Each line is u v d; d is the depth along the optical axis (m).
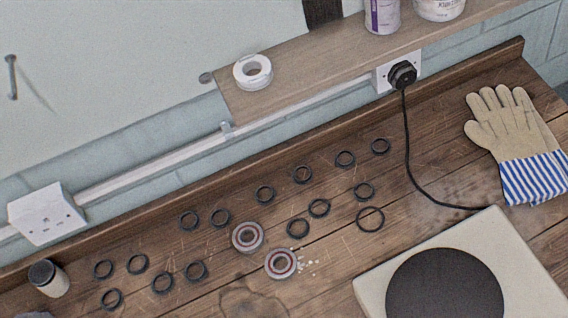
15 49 0.643
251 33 0.813
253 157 1.035
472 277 0.853
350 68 0.818
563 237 0.975
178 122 0.891
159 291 0.928
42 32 0.647
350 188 1.048
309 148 1.077
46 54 0.669
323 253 0.972
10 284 0.922
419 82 1.130
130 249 0.982
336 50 0.839
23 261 0.916
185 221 1.014
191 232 1.001
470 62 1.157
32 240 0.853
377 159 1.084
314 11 0.768
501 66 1.213
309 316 0.906
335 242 0.984
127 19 0.695
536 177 1.024
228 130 0.940
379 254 0.968
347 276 0.946
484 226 0.914
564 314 0.822
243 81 0.788
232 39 0.803
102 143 0.841
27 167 0.771
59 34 0.660
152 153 0.909
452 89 1.180
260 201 1.031
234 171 1.018
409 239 0.983
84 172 0.862
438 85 1.145
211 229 1.004
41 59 0.670
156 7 0.705
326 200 1.033
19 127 0.720
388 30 0.848
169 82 0.799
